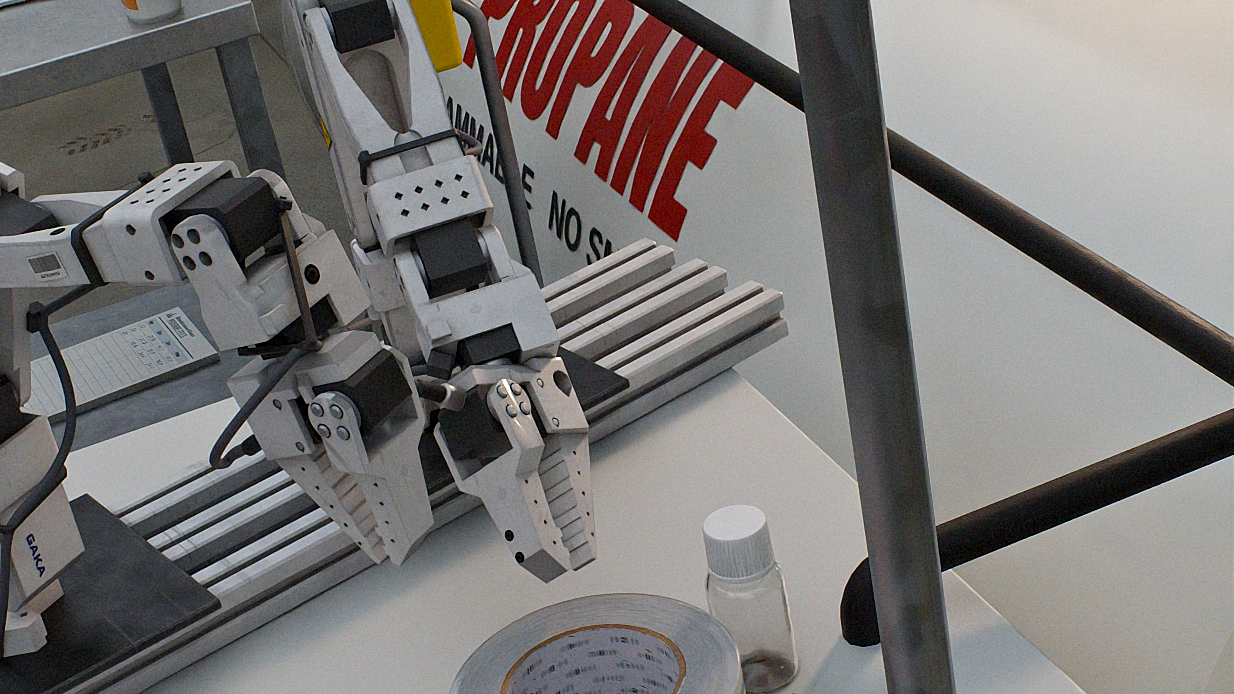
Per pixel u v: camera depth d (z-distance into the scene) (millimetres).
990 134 1546
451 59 1771
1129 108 1468
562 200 2062
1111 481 1019
